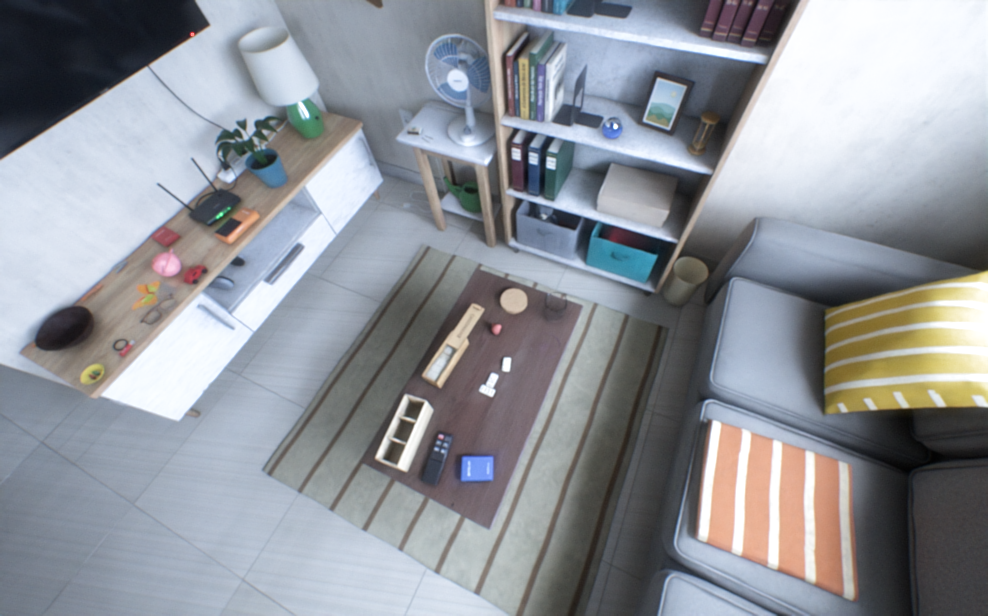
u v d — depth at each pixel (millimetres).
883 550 1043
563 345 1378
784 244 1368
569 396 1722
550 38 1301
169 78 1539
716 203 1682
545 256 2013
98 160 1429
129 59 1363
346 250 2210
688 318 1890
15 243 1309
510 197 1844
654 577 1111
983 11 951
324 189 1924
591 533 1455
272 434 1707
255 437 1705
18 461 1703
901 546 1047
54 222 1378
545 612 1345
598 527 1464
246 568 1460
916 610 934
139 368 1419
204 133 1718
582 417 1674
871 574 1018
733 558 1053
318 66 2008
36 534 1554
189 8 1468
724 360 1335
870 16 1037
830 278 1369
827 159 1360
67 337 1417
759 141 1406
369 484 1581
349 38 1789
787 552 1040
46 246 1380
